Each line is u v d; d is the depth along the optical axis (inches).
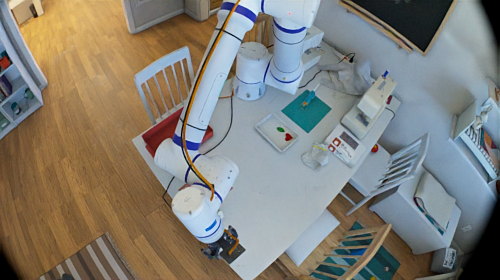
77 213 61.57
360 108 46.14
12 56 60.02
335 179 44.40
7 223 52.26
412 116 57.64
